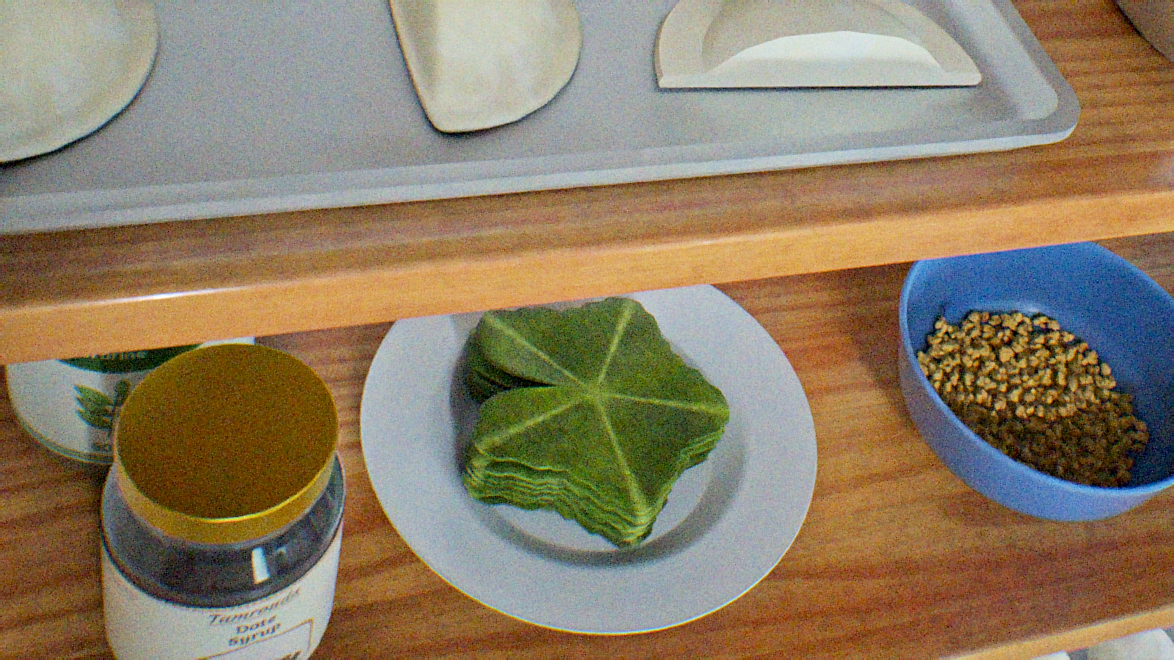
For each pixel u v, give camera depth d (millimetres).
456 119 391
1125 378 732
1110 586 668
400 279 359
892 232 412
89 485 597
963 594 648
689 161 385
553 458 607
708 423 647
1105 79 480
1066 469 695
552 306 700
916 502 679
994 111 450
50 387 566
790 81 435
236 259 349
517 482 607
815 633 618
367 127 387
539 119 403
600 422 629
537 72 412
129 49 384
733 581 607
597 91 417
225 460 486
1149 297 728
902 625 630
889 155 409
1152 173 449
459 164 366
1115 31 502
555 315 663
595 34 436
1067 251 741
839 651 615
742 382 689
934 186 423
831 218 404
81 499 592
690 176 400
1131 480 688
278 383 512
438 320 675
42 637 548
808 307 754
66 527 582
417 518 598
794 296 758
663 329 705
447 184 361
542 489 610
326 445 498
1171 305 719
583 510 617
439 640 580
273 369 516
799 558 643
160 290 338
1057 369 726
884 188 418
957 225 420
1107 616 656
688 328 706
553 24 426
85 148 361
